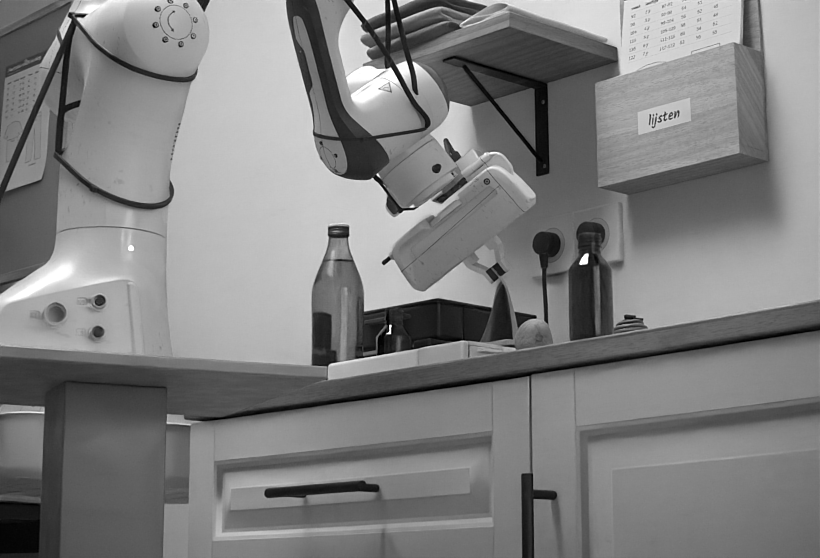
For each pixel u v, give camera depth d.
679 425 1.602
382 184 2.228
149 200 1.671
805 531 1.467
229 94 3.126
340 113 2.061
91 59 1.670
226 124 3.115
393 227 2.719
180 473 2.224
